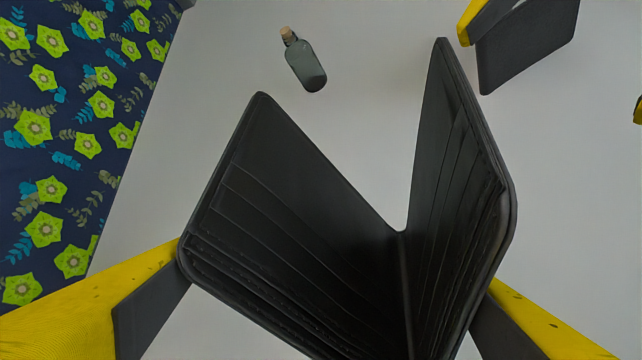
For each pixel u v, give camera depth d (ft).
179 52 2.652
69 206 1.833
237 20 2.492
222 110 2.032
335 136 1.553
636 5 1.232
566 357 0.196
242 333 1.285
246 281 0.313
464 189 0.270
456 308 0.277
